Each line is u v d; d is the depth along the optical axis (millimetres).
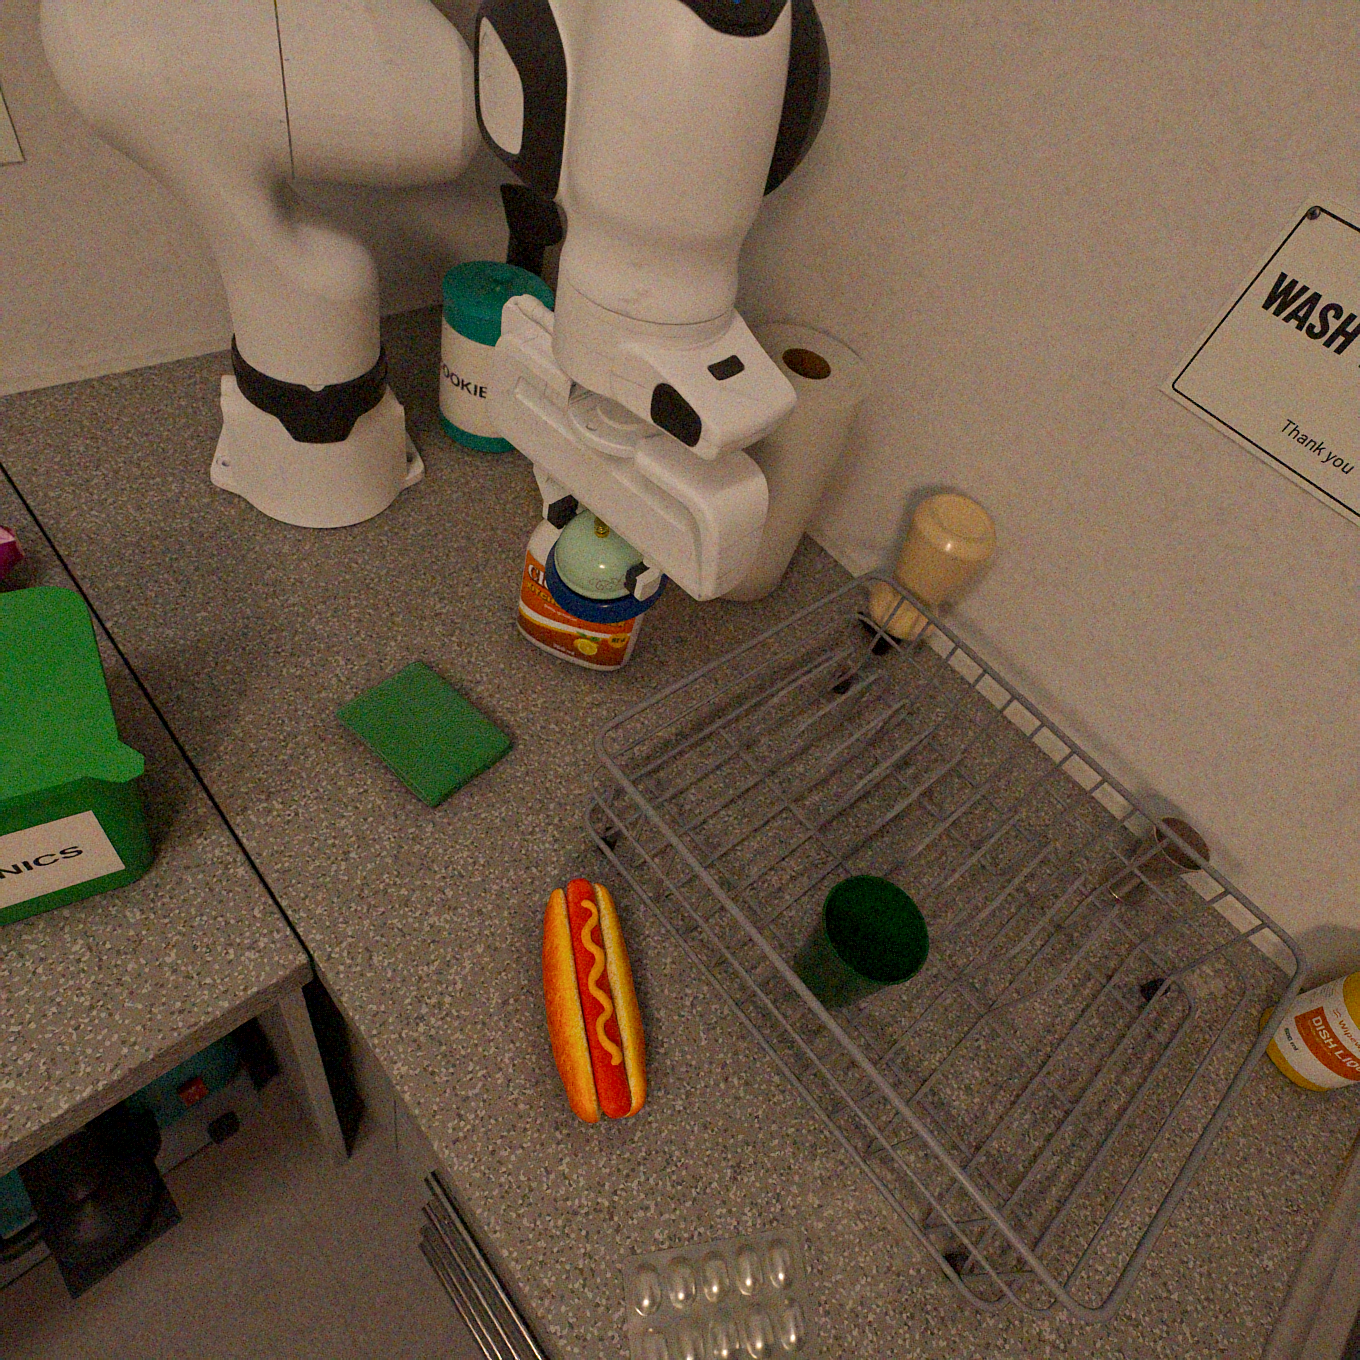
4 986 528
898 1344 524
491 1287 585
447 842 647
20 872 509
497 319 795
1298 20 515
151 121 537
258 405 716
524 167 408
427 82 569
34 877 519
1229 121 555
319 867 614
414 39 561
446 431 910
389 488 826
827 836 727
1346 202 531
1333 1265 611
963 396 765
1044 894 688
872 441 855
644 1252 522
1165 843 656
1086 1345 548
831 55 725
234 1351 1138
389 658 732
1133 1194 610
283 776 648
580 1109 527
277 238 612
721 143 354
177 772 631
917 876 724
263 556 765
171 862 593
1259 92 539
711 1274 518
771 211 831
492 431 890
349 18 541
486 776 687
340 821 638
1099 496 713
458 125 590
